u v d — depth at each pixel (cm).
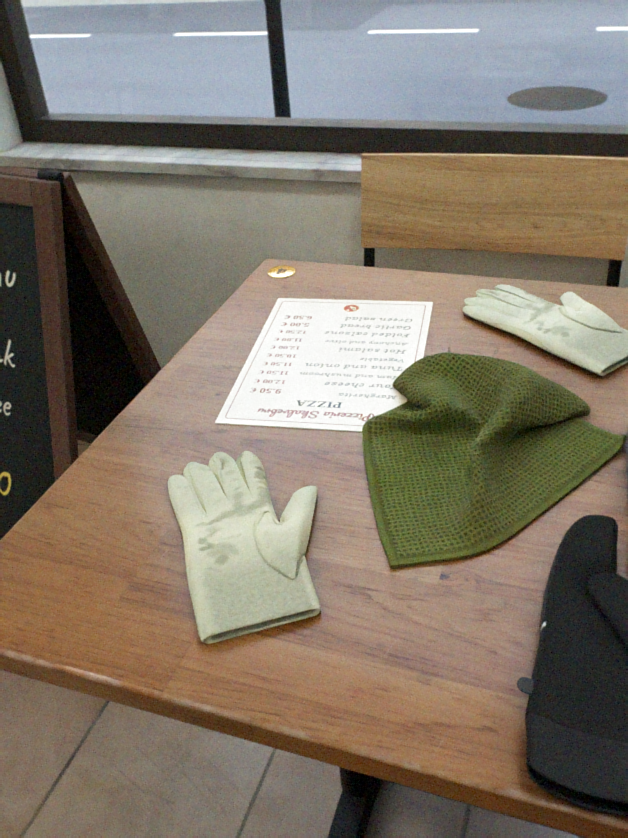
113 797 134.3
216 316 107.9
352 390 90.7
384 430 82.8
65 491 79.7
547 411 80.4
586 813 50.2
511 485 75.1
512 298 103.2
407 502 74.2
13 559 72.3
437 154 140.5
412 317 103.6
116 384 162.8
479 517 70.1
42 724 146.8
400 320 103.2
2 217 126.6
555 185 137.1
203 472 78.7
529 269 153.8
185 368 97.4
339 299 109.4
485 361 85.2
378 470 78.2
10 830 130.9
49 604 67.5
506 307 101.3
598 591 61.1
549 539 69.6
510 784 51.9
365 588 66.5
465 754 53.9
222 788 134.3
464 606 64.2
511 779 52.2
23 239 126.0
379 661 60.5
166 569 69.9
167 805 132.5
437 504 73.7
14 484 145.9
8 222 126.3
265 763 137.4
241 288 114.3
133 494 78.6
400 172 142.8
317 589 66.8
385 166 142.8
